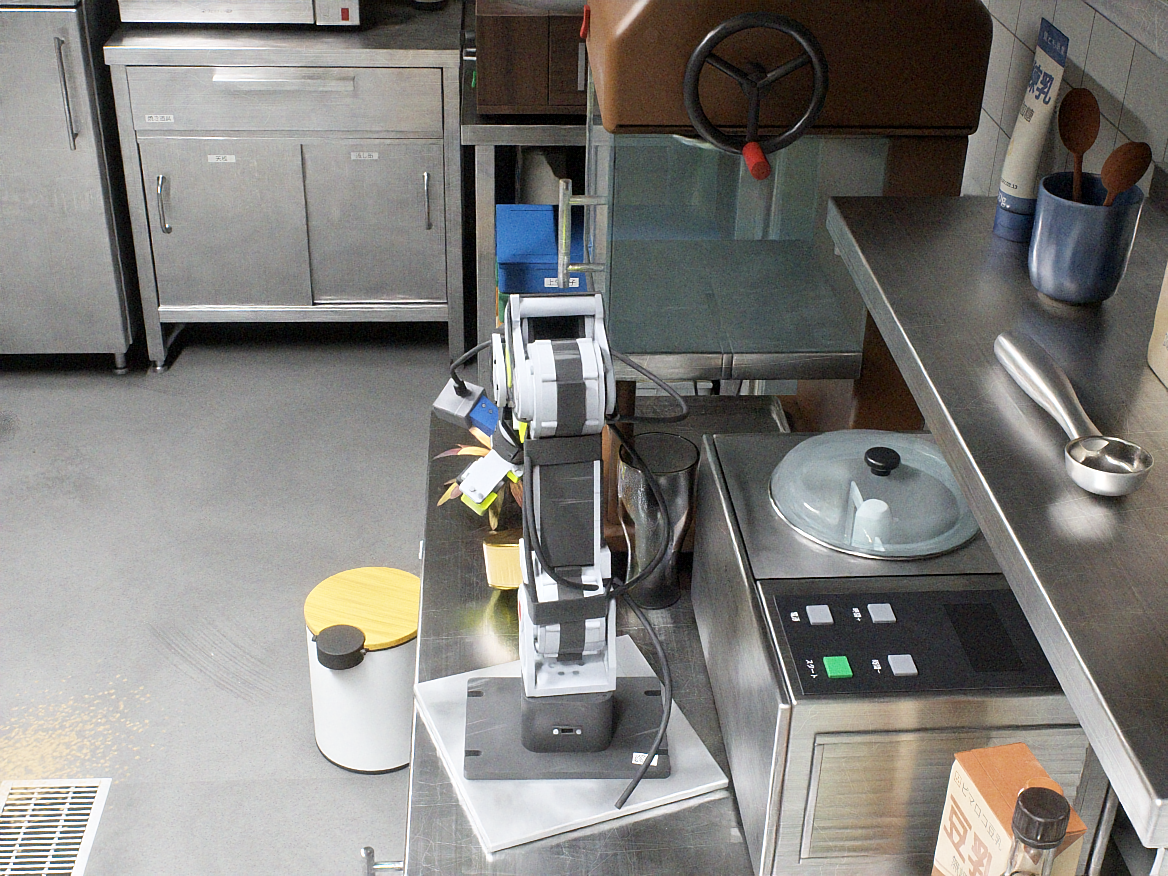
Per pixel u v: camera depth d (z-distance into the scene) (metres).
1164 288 0.963
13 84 3.179
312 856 2.313
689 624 1.525
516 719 1.366
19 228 3.339
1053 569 0.784
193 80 3.276
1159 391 0.958
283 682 2.666
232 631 2.787
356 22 3.333
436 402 1.577
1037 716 1.135
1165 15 0.623
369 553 3.015
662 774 1.315
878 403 1.553
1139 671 0.713
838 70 1.357
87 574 2.930
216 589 2.898
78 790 2.424
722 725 1.358
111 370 3.655
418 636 1.498
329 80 3.260
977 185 1.728
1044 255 1.044
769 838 1.172
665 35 1.332
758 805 1.194
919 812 1.172
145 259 3.496
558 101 2.852
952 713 1.127
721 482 1.372
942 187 1.437
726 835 1.274
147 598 2.868
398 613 2.404
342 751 2.458
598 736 1.322
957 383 0.960
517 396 1.227
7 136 3.234
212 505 3.152
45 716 2.573
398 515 3.136
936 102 1.378
